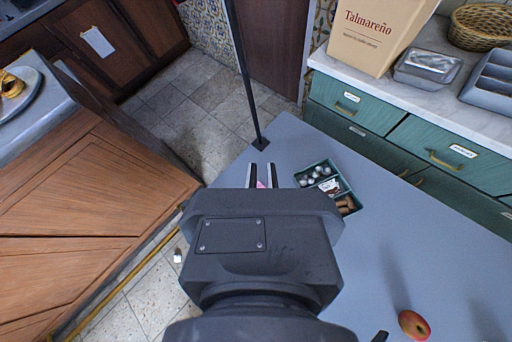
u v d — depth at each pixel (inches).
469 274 19.05
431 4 17.40
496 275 18.68
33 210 25.61
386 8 17.68
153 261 53.71
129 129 33.67
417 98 21.19
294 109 66.42
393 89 22.17
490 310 17.78
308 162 26.65
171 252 53.87
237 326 2.05
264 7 46.21
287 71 57.57
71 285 40.94
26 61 25.11
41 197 25.33
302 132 28.73
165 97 79.97
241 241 3.72
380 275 20.22
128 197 37.16
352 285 20.28
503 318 17.43
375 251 21.15
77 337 49.23
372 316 19.01
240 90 74.35
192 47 90.76
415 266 20.02
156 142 51.34
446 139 21.57
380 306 19.21
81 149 25.37
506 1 21.62
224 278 3.02
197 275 3.19
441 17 25.35
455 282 18.98
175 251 53.79
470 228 20.53
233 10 11.76
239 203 4.49
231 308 2.63
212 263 3.35
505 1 21.16
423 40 24.31
